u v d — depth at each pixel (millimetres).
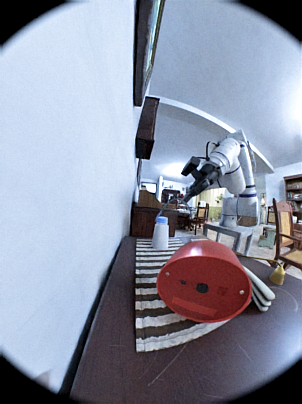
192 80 439
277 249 377
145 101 472
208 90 498
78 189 76
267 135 654
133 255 224
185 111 785
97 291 95
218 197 5102
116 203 251
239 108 546
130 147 359
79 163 71
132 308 74
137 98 193
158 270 165
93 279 93
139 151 592
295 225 632
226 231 575
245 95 358
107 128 110
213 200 5995
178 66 323
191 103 734
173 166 2912
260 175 1785
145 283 125
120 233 334
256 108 416
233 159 246
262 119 491
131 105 199
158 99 486
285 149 614
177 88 570
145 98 472
